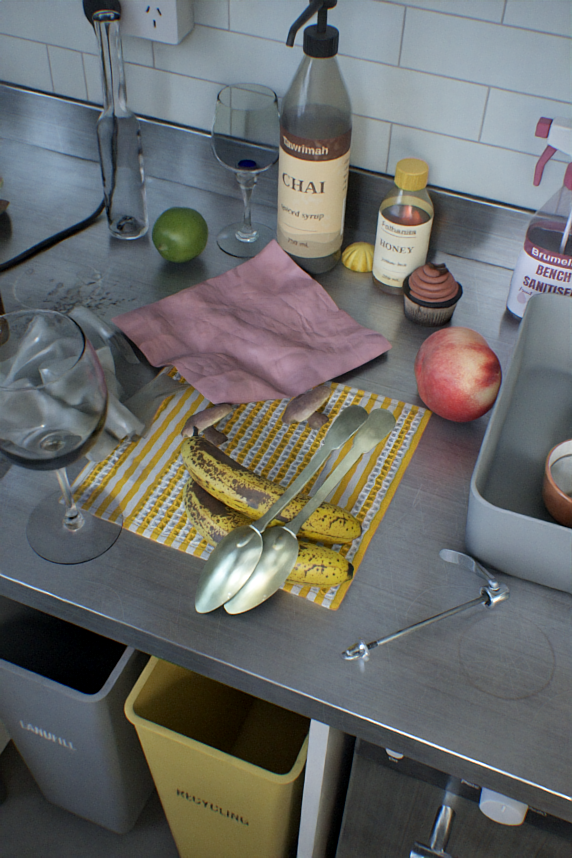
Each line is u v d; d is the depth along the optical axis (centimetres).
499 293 109.7
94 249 113.3
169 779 123.8
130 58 114.6
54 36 116.8
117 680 118.8
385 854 102.7
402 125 106.6
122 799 142.6
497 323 106.0
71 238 114.7
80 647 155.4
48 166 125.7
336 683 74.7
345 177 103.8
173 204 120.4
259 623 78.3
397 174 99.9
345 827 102.0
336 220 106.6
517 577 82.2
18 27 117.9
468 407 90.8
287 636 77.5
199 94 114.2
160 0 103.1
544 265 99.6
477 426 94.7
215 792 120.3
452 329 92.9
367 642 77.3
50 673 147.7
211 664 76.6
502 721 72.9
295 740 165.5
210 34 108.3
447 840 87.7
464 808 88.4
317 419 91.9
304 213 104.7
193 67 112.1
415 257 105.1
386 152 109.6
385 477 89.3
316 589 80.4
